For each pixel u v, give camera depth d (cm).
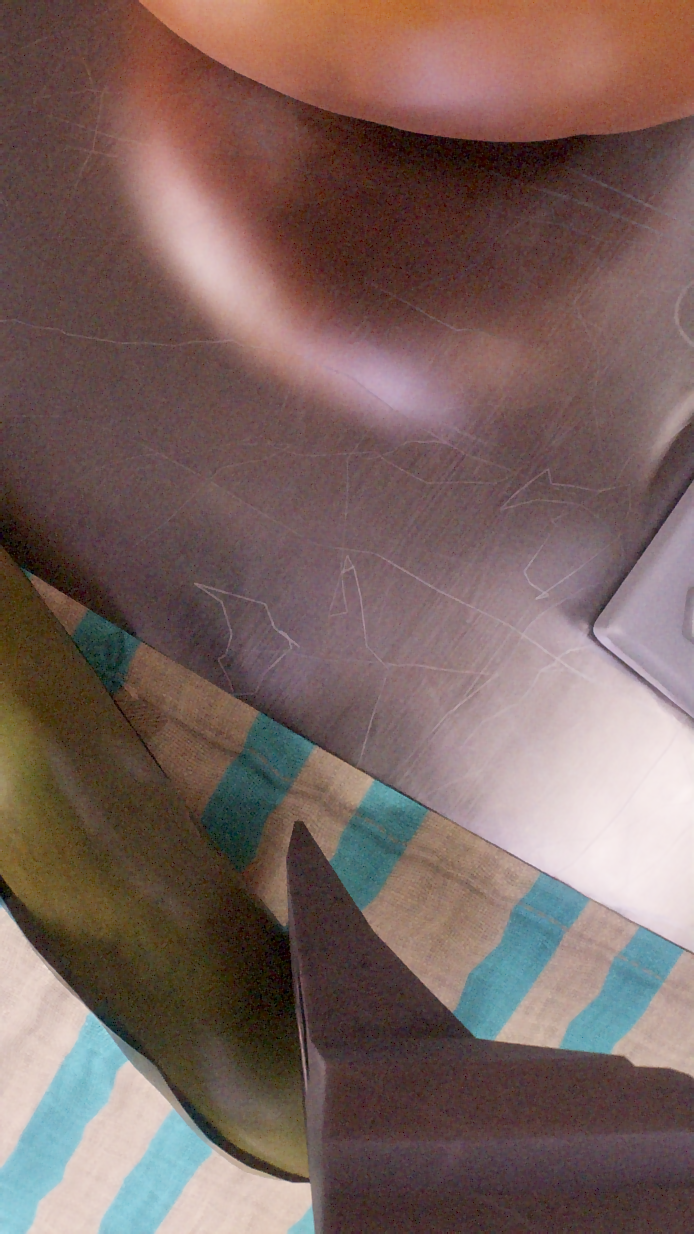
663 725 12.8
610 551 12.7
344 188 12.3
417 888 12.9
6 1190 13.2
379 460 12.6
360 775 12.7
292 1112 9.6
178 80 12.1
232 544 12.6
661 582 11.5
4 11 12.0
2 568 10.6
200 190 12.3
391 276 12.4
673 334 12.5
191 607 12.7
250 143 12.2
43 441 12.5
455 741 12.8
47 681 10.0
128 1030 9.6
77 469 12.5
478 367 12.5
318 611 12.7
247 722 12.7
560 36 6.2
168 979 9.5
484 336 12.5
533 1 5.8
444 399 12.5
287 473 12.6
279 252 12.3
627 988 13.0
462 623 12.7
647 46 6.4
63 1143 13.1
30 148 12.2
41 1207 13.2
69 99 12.1
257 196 12.3
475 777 12.9
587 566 12.7
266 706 12.8
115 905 9.4
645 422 12.5
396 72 7.2
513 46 6.4
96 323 12.4
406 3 6.0
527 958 12.9
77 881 9.3
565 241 12.4
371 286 12.4
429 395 12.5
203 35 7.8
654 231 12.4
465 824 12.9
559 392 12.5
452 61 6.8
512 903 12.9
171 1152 13.1
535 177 12.3
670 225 12.4
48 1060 13.0
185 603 12.7
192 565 12.6
